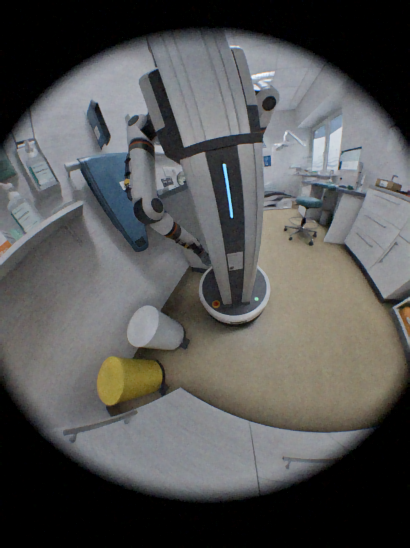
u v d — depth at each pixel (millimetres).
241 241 249
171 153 186
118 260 475
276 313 638
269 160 1686
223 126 95
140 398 357
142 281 634
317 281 673
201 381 440
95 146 202
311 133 994
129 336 406
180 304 928
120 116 203
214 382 424
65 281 237
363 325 262
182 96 56
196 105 69
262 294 543
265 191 2222
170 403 225
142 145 173
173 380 460
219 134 106
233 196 174
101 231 370
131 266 553
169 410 186
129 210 414
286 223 1540
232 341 594
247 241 249
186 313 843
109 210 332
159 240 738
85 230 300
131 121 127
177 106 68
